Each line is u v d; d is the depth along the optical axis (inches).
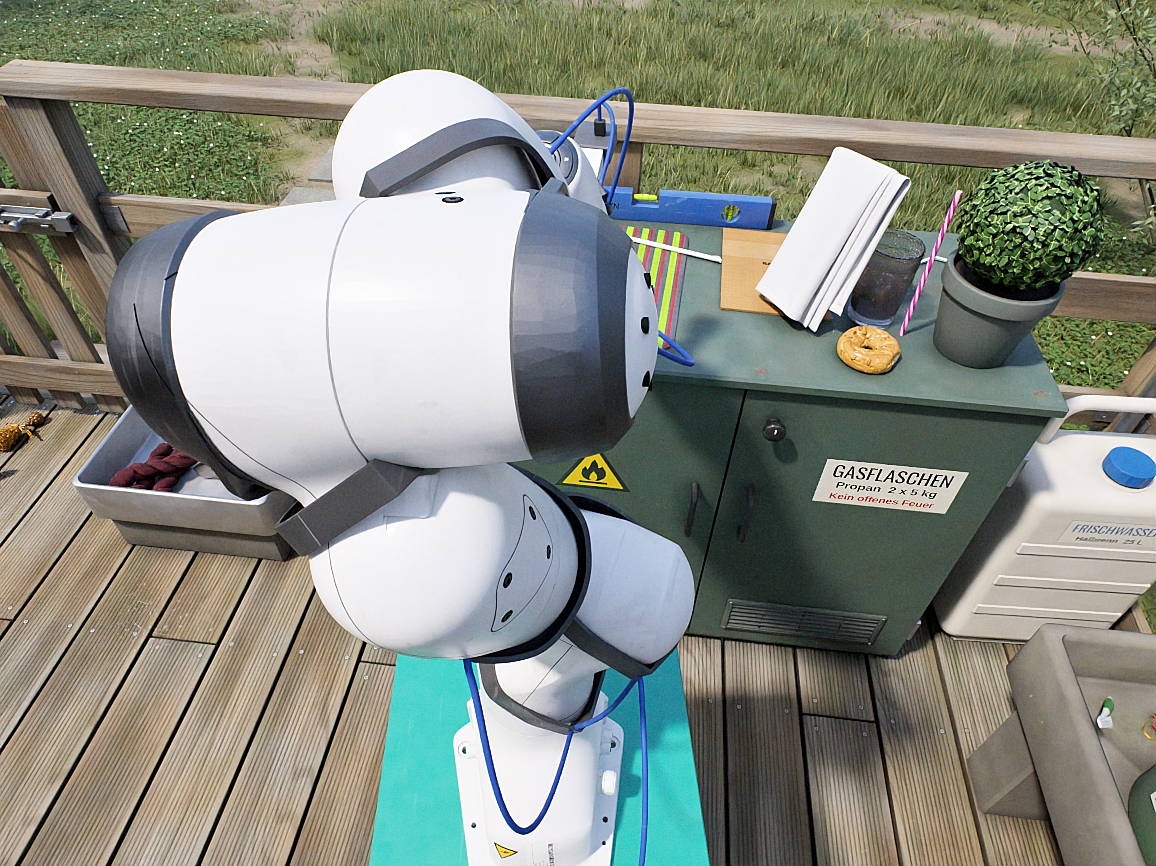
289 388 10.56
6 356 72.94
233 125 172.09
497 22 221.01
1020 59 219.21
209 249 10.96
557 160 24.57
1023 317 38.58
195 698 57.83
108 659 59.86
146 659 59.95
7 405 79.68
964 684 60.14
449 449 11.10
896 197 39.74
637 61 209.01
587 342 10.05
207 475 65.89
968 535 48.75
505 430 10.76
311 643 61.26
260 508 60.23
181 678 58.91
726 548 52.58
